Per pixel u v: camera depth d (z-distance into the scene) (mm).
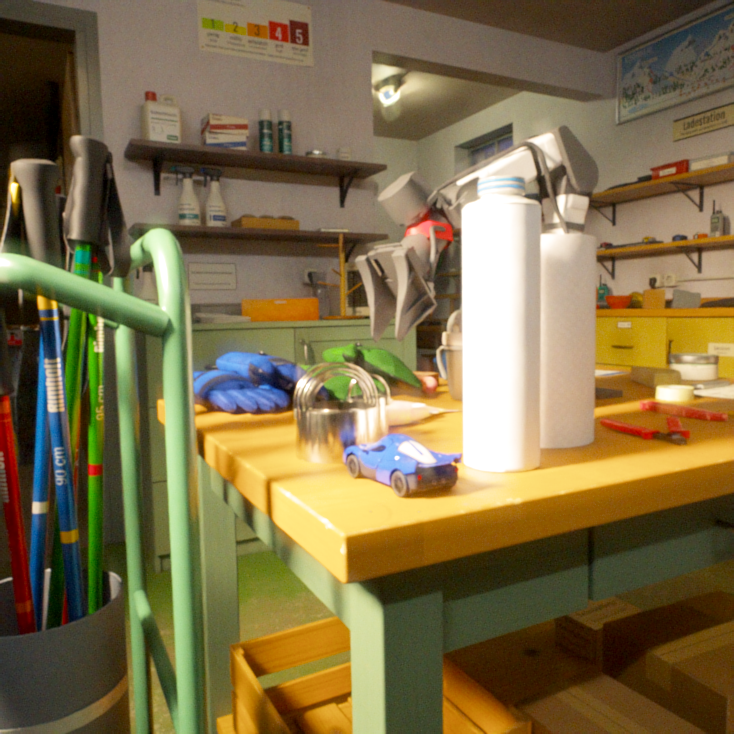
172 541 538
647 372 1212
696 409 874
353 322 2499
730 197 2997
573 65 3507
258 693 924
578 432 696
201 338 2242
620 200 3508
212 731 1130
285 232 2576
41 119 4628
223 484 1019
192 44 2572
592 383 711
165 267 526
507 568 586
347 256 2892
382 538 452
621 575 652
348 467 587
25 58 3532
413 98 4316
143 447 2352
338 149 2752
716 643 1034
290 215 2811
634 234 3490
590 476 573
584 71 3547
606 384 1251
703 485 615
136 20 2470
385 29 2965
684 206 3212
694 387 1128
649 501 581
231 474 699
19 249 552
